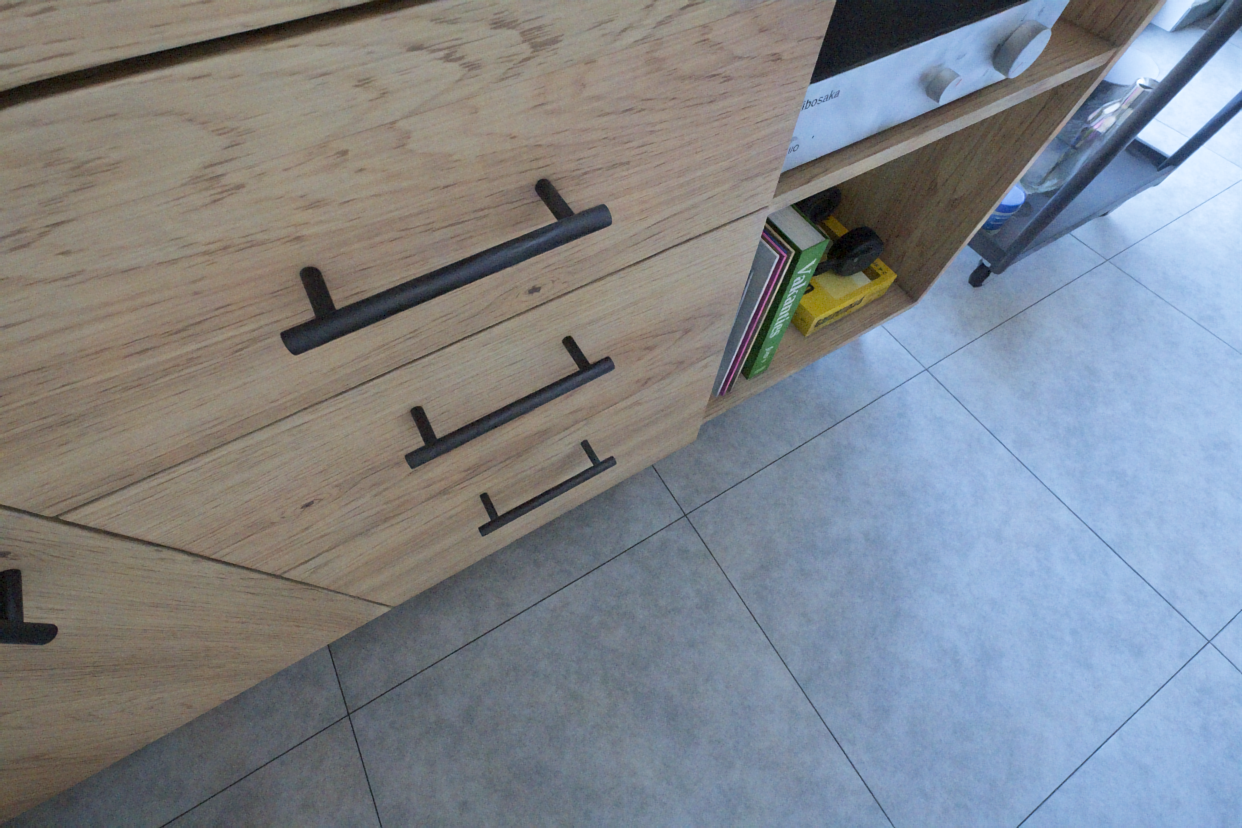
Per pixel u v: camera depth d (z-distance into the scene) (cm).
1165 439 96.5
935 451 94.7
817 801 69.4
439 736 72.3
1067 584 83.6
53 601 33.2
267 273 23.4
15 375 21.3
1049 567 84.9
